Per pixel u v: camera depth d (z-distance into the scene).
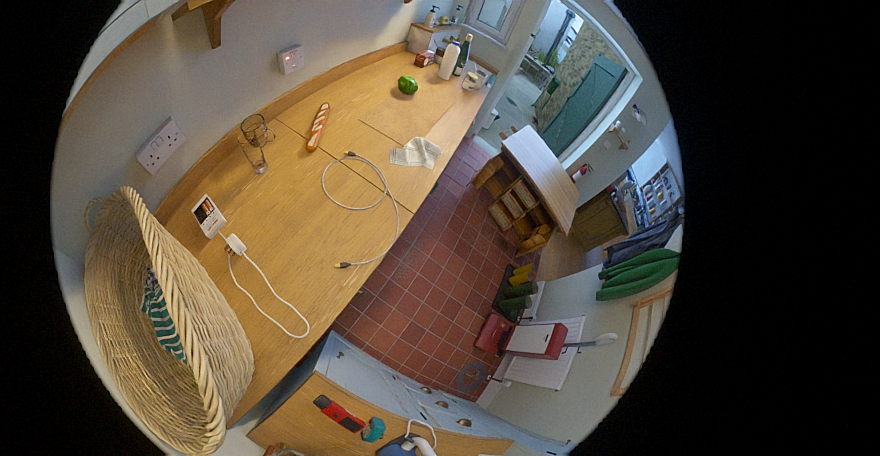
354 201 0.554
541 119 2.547
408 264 1.414
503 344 1.019
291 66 0.545
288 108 0.693
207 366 0.140
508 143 1.189
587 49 0.942
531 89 3.681
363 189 0.573
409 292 1.329
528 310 1.238
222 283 0.411
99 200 0.149
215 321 0.248
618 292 0.334
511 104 2.803
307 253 0.479
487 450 0.212
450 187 1.747
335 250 0.491
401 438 0.283
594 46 0.724
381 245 0.509
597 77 0.779
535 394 0.526
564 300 0.897
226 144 0.542
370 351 1.120
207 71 0.335
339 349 0.843
